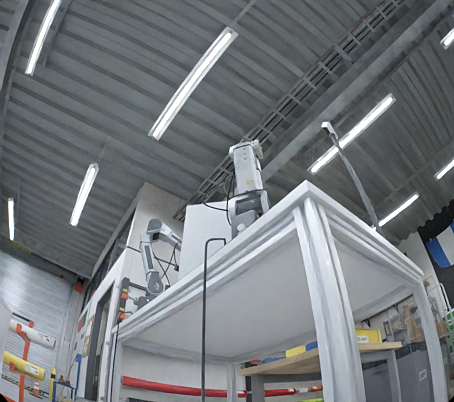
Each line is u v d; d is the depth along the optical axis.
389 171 4.140
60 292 5.597
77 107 3.241
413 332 2.571
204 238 0.820
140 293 3.001
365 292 0.665
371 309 0.716
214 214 0.883
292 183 4.223
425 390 1.062
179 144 3.776
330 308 0.278
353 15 2.372
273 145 3.717
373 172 4.128
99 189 4.234
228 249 0.497
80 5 2.220
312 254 0.349
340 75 3.031
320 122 3.135
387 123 3.489
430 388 1.168
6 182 4.018
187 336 0.867
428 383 1.149
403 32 2.178
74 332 5.229
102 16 2.394
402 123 3.414
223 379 2.838
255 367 1.083
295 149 3.419
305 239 0.365
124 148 3.698
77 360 3.412
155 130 3.107
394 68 2.780
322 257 0.325
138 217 3.701
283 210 0.419
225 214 0.878
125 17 2.403
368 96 3.127
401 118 3.406
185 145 3.792
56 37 2.415
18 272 5.050
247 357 1.044
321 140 3.656
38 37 2.052
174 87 3.119
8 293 4.522
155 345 0.957
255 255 0.442
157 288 0.913
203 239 0.818
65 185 4.142
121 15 2.376
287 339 0.931
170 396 2.318
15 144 3.470
